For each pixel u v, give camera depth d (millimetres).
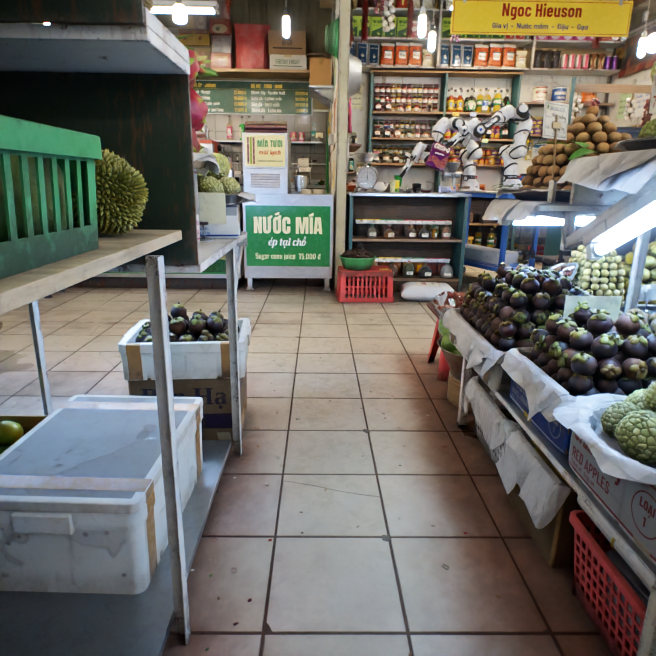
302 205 4201
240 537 1347
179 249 1094
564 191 1463
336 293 4164
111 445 1232
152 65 930
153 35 787
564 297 1542
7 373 2451
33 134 557
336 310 3736
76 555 1053
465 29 3897
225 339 1782
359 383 2385
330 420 2011
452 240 4271
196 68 1210
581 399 1086
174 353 1736
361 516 1436
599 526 1058
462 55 5645
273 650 1022
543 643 1046
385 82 5924
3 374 2438
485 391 1755
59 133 615
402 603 1142
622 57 5634
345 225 4249
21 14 742
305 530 1375
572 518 1122
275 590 1172
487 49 5630
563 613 1119
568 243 1427
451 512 1458
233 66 6270
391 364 2640
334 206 4602
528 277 1600
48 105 1015
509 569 1245
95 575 1066
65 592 1081
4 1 738
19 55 867
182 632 1055
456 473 1655
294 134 6324
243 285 4585
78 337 3021
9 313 3536
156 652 947
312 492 1544
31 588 1080
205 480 1491
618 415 955
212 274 4357
